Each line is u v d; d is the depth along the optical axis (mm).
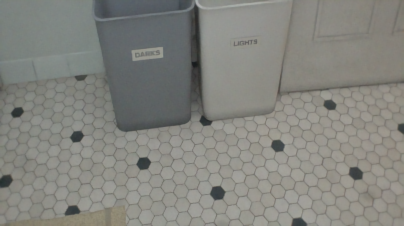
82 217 1640
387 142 1836
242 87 1823
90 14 1932
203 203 1680
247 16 1621
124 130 1881
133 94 1770
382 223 1617
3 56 1992
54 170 1779
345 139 1849
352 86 2028
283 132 1876
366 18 1814
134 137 1872
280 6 1613
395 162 1776
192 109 1960
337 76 1975
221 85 1802
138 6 1808
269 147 1831
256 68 1772
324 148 1823
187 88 1793
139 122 1864
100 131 1894
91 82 2068
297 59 1901
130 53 1651
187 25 1614
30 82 2077
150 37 1621
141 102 1800
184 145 1843
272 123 1906
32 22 1916
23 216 1657
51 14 1907
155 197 1699
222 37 1662
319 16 1782
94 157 1814
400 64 1969
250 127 1894
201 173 1760
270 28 1666
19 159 1813
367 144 1832
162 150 1830
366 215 1638
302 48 1871
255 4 1588
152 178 1750
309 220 1631
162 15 1572
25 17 1898
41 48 1996
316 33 1828
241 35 1668
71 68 2070
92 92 2030
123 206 1666
